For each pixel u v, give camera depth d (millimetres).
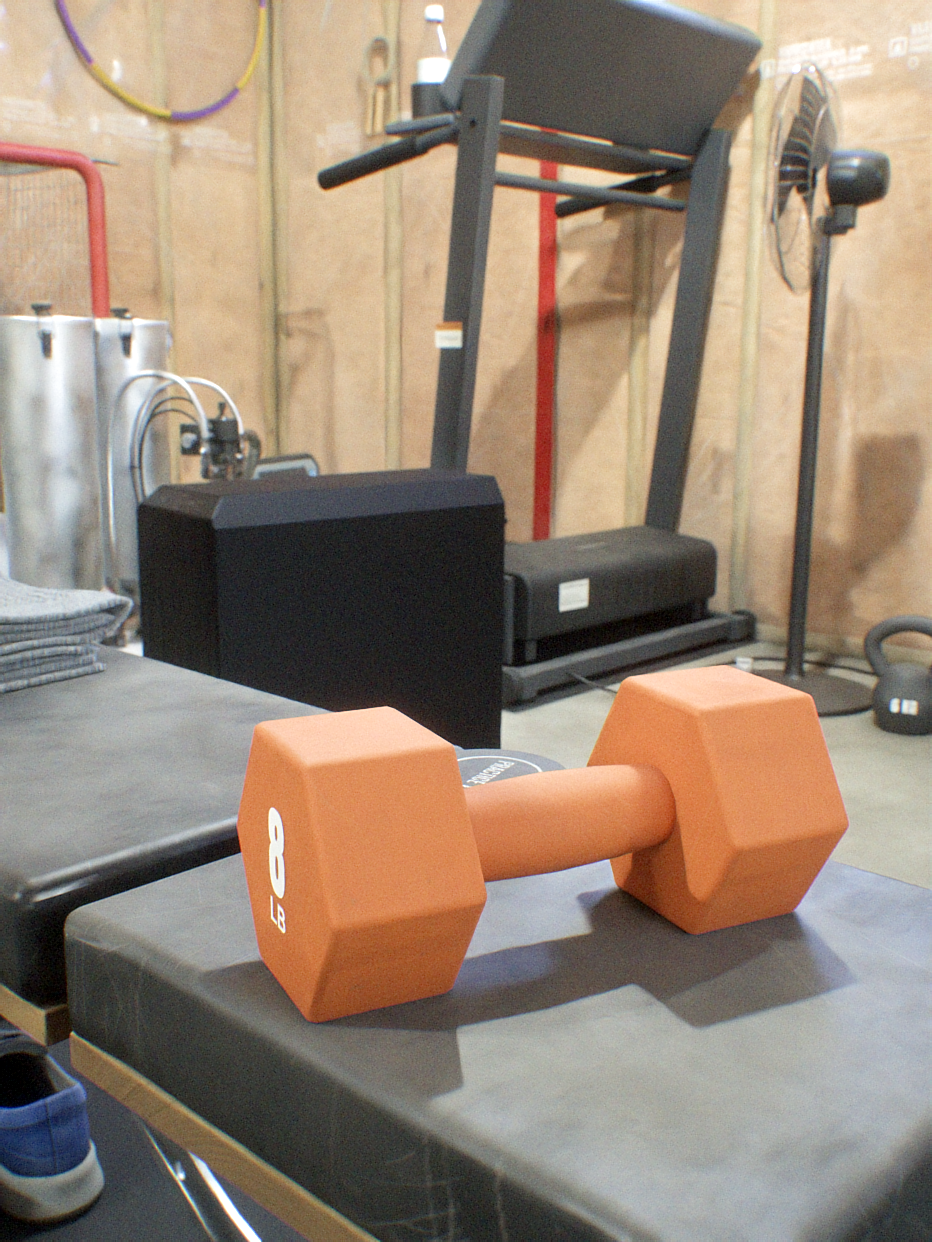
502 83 2335
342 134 3819
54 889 552
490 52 2333
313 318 4039
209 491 1655
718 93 2823
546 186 2607
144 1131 845
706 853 482
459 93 2379
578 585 2626
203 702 826
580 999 450
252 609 1633
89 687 861
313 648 1703
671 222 3109
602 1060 411
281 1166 436
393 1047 418
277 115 4010
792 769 486
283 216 4075
